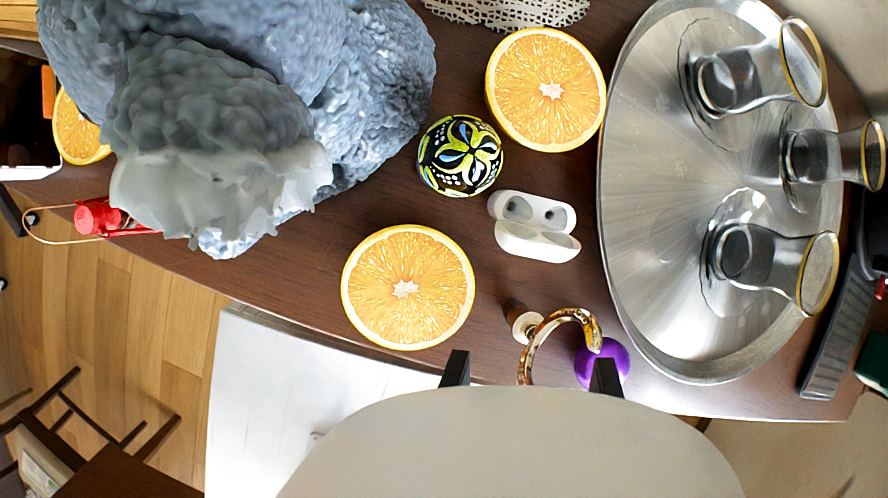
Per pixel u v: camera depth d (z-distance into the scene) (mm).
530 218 203
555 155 229
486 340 245
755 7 189
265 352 387
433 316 202
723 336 239
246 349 387
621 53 196
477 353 246
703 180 224
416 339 204
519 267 238
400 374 386
